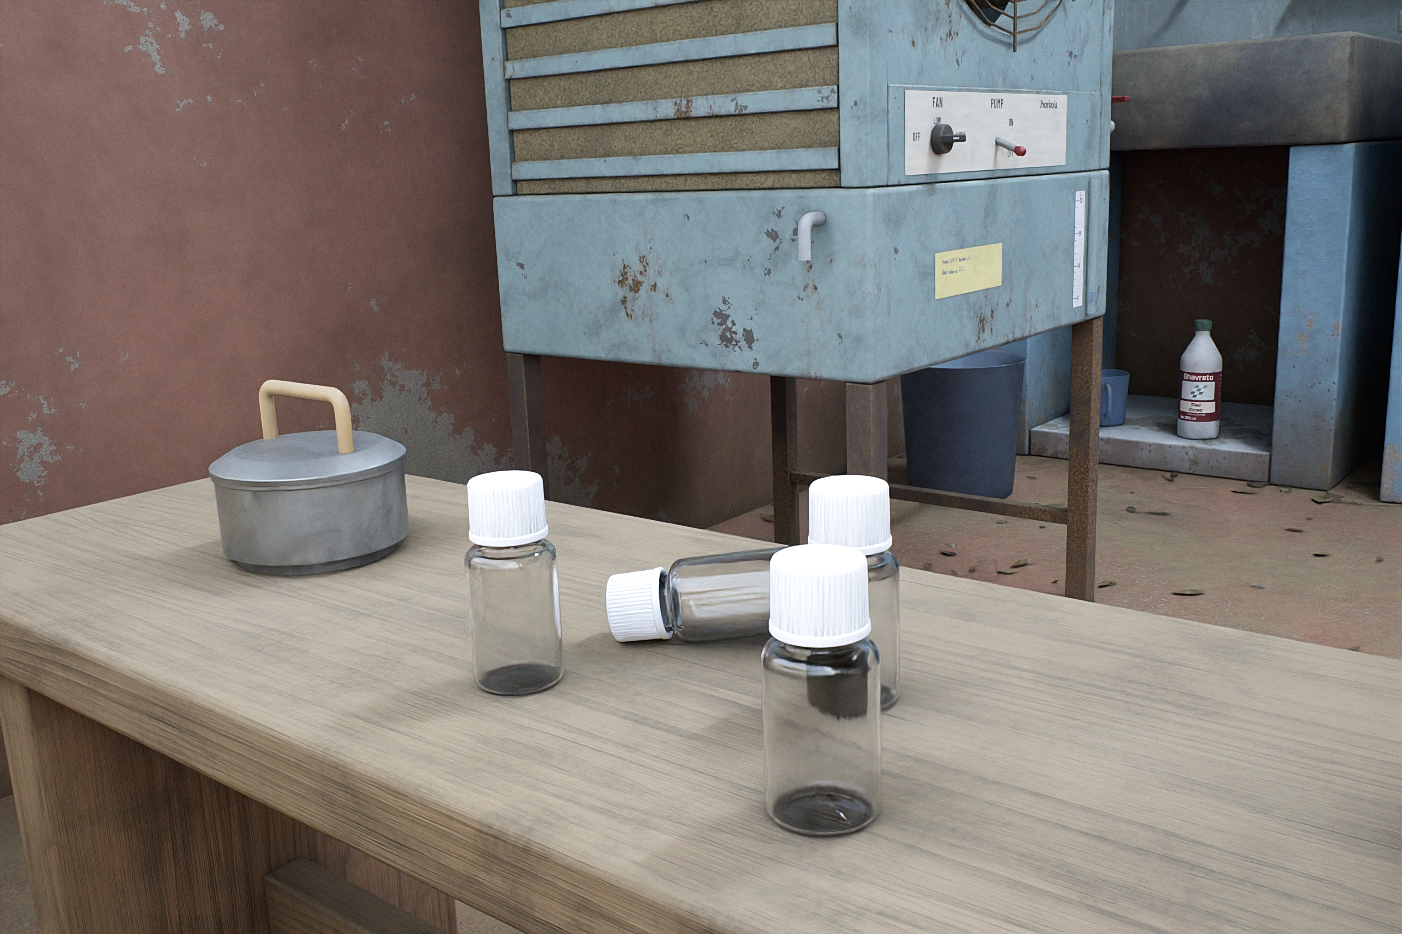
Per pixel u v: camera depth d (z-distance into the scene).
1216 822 0.390
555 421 2.018
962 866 0.372
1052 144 1.593
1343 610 1.811
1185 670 0.504
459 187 1.817
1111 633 0.545
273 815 0.805
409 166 1.746
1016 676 0.505
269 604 0.627
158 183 1.476
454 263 1.826
